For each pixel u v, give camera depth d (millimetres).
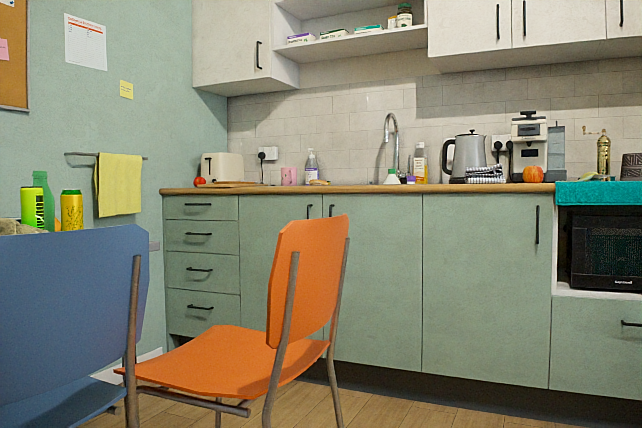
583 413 1705
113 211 2024
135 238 880
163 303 2413
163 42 2384
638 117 1999
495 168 1779
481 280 1765
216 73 2522
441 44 2026
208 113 2729
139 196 2156
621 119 2027
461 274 1795
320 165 2645
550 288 1665
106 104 2071
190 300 2349
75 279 755
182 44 2514
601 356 1604
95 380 1030
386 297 1924
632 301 1557
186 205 2286
